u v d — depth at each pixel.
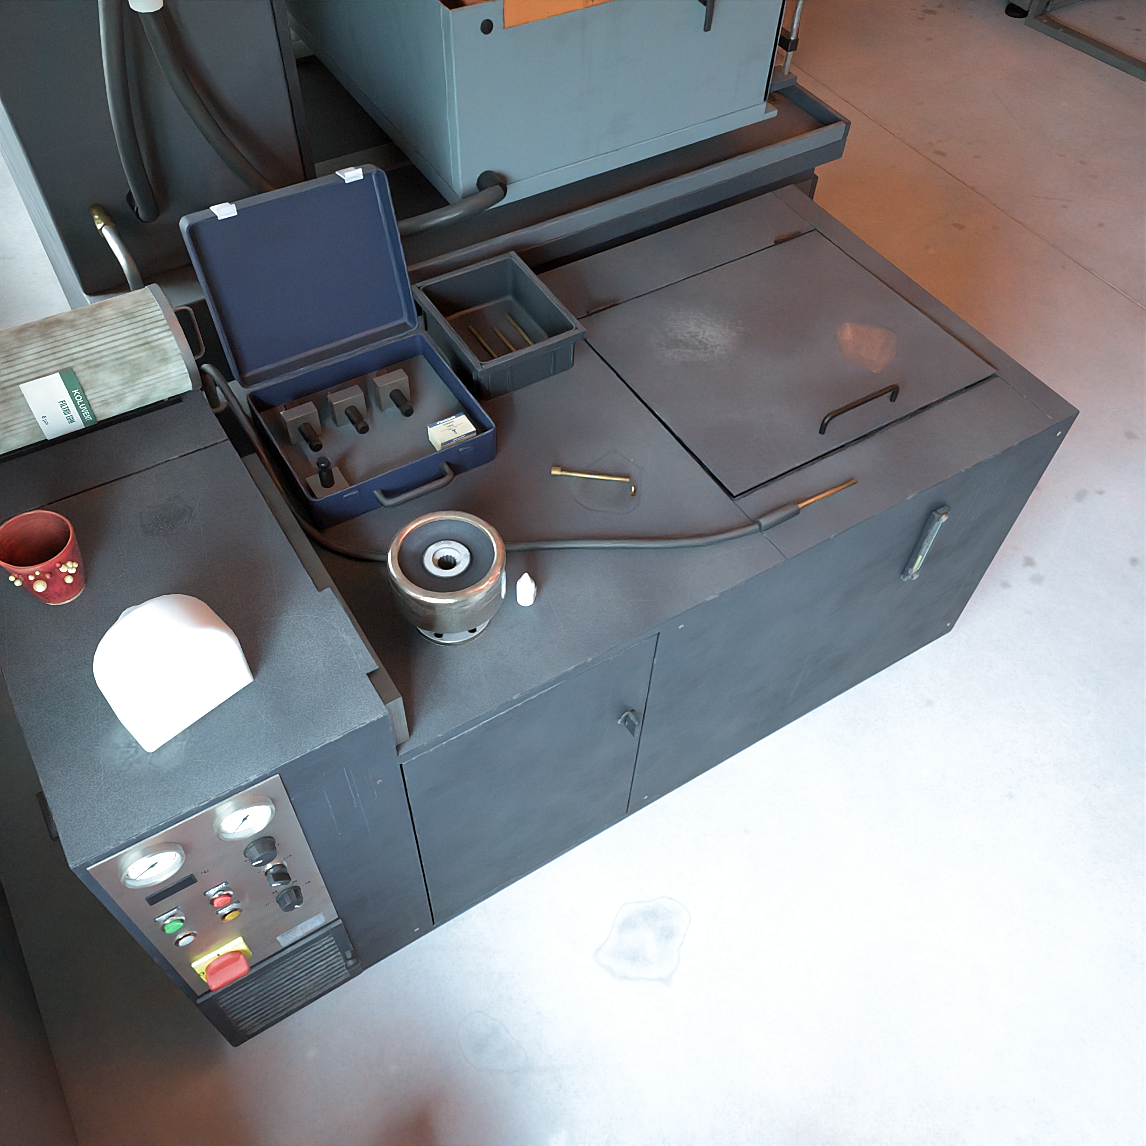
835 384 1.728
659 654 1.504
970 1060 1.793
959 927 1.930
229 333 1.561
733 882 1.965
